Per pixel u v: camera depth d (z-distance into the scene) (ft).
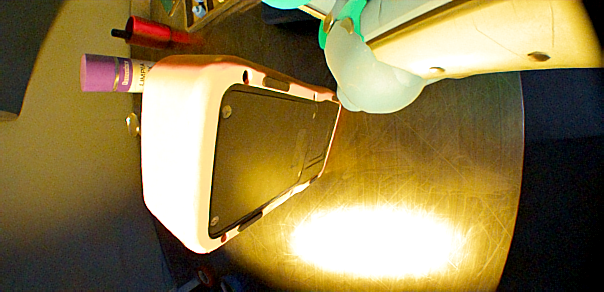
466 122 0.536
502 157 0.478
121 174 1.340
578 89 1.185
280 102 0.363
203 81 0.212
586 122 1.168
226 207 0.328
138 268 1.369
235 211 0.356
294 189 0.593
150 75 0.269
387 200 0.736
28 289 0.682
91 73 0.802
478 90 0.493
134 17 1.050
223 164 0.286
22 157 0.768
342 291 0.907
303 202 0.947
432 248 0.654
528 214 1.919
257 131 0.332
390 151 0.703
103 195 1.213
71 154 1.036
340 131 0.797
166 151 0.262
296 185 0.602
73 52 1.000
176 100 0.231
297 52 0.830
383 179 0.734
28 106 0.790
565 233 1.480
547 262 1.666
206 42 1.113
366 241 0.807
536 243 1.821
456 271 0.602
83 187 1.096
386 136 0.702
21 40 0.690
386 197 0.737
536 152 1.785
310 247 0.968
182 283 1.641
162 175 0.281
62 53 0.937
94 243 1.115
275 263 1.116
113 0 1.182
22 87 0.746
